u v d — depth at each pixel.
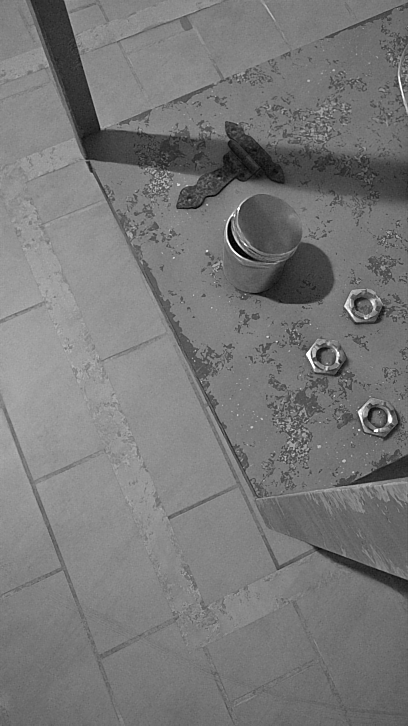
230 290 0.778
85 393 0.945
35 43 1.122
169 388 0.948
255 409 0.737
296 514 0.424
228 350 0.757
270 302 0.774
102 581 0.873
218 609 0.862
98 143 0.835
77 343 0.967
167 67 1.107
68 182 1.044
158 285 0.780
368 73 0.866
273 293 0.777
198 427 0.932
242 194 0.814
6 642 0.851
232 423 0.732
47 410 0.939
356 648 0.850
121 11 1.140
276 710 0.829
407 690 0.836
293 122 0.844
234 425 0.732
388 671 0.842
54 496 0.905
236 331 0.763
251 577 0.875
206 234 0.799
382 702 0.832
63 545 0.886
